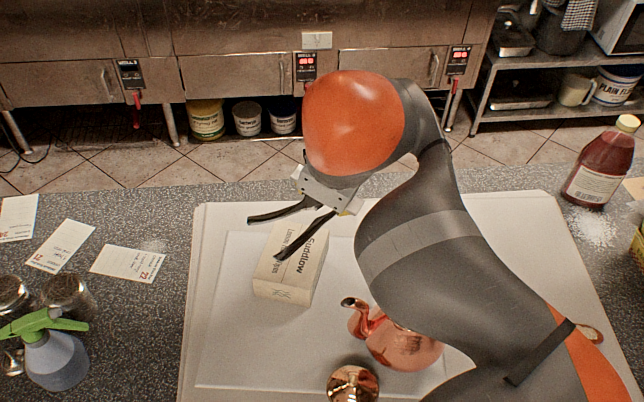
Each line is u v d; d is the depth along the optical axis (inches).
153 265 44.05
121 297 42.14
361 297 42.34
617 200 50.17
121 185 95.33
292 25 82.88
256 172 98.17
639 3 86.57
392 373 38.33
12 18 77.19
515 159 102.10
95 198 48.74
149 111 105.70
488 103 103.05
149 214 47.68
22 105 88.95
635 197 50.39
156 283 43.05
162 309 41.54
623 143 44.46
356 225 47.09
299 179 33.53
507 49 92.07
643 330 41.38
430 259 21.18
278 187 50.18
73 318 39.07
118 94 89.31
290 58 87.48
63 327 34.23
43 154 99.84
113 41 81.72
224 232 46.22
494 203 49.17
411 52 89.11
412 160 101.22
